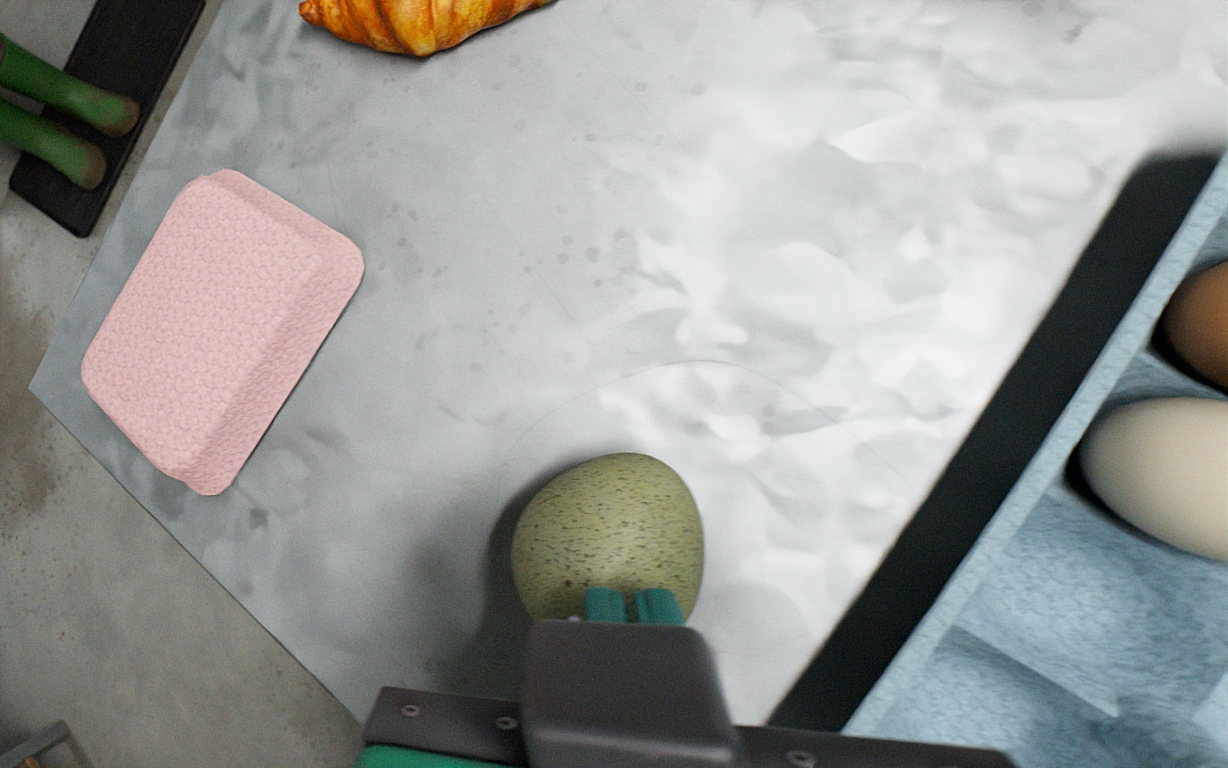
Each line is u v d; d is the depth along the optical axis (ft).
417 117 1.137
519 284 0.981
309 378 1.141
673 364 0.845
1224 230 0.538
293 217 1.063
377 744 0.453
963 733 0.610
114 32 5.868
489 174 1.044
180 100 1.463
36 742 4.252
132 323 1.115
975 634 0.571
